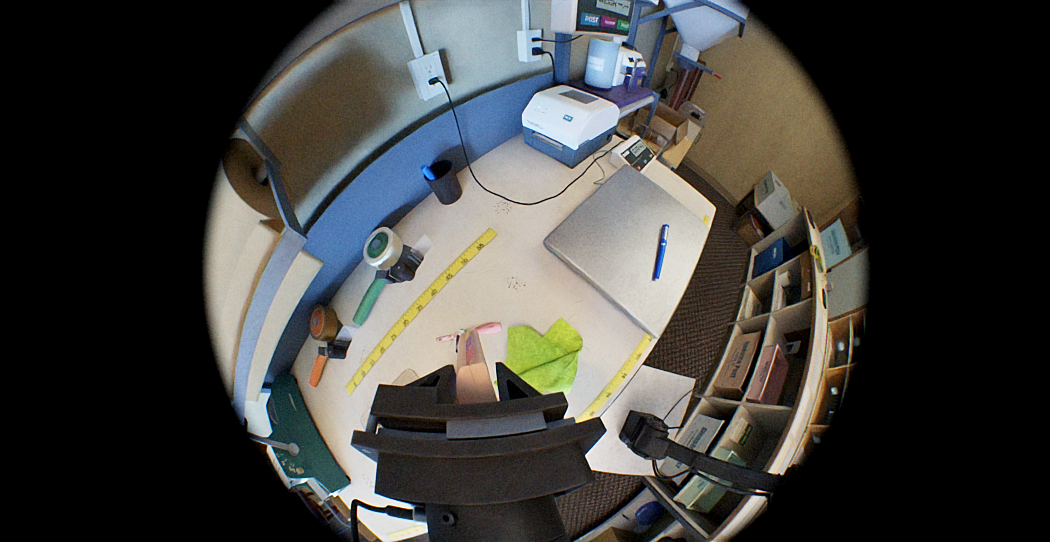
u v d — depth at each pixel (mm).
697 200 519
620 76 571
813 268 449
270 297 97
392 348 372
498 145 592
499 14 258
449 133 429
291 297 154
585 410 329
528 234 470
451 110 381
